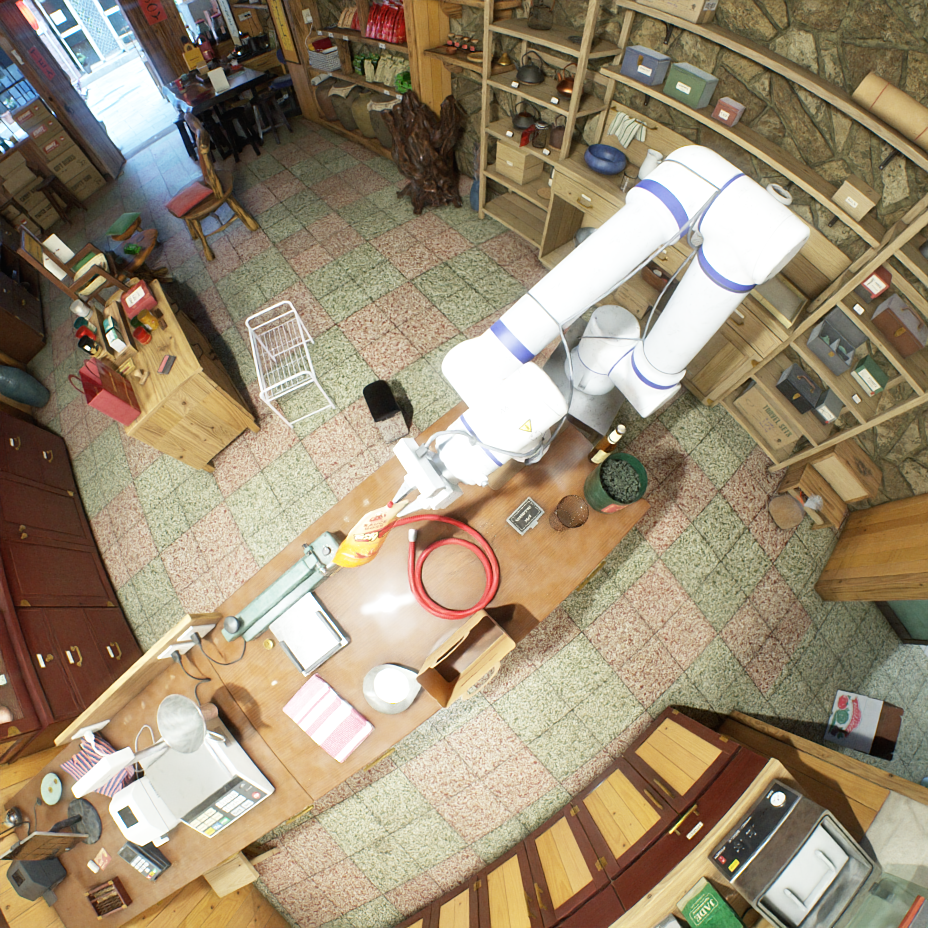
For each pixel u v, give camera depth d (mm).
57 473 1873
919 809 569
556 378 1301
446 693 863
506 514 1110
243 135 3446
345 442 2145
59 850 624
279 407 2220
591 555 1070
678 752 1252
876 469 1606
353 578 1056
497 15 1422
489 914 1036
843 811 750
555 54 1527
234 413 1901
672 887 728
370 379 2266
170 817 759
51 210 3093
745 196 439
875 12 548
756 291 1409
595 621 1838
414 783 1585
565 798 1545
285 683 958
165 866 714
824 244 1234
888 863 530
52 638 1198
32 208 2897
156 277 2495
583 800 1404
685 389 2242
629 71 1238
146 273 2412
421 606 1033
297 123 3446
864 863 534
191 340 1722
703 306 642
